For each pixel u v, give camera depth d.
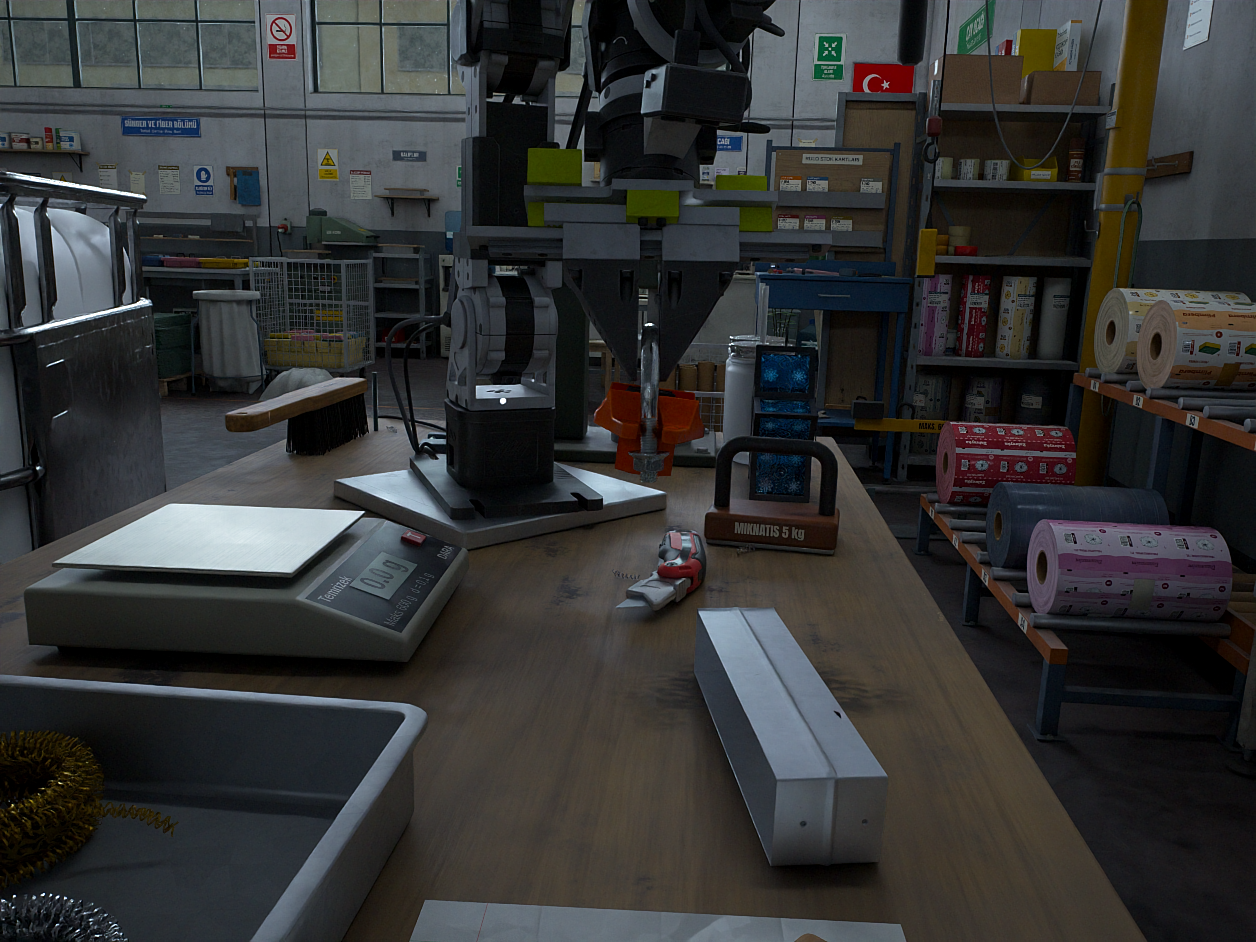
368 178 9.860
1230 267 3.679
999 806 0.435
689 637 0.614
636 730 0.494
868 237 5.181
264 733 0.415
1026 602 2.629
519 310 0.833
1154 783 2.218
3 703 0.424
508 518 0.808
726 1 0.493
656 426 0.536
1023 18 6.375
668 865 0.387
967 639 3.019
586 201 0.563
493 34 0.767
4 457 1.545
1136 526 2.493
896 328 4.860
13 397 1.561
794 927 0.353
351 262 7.592
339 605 0.555
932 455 5.157
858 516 0.908
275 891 0.360
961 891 0.376
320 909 0.315
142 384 2.159
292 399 1.045
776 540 0.795
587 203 0.565
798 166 5.167
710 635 0.514
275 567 0.567
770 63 9.349
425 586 0.621
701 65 0.541
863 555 0.791
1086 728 2.468
